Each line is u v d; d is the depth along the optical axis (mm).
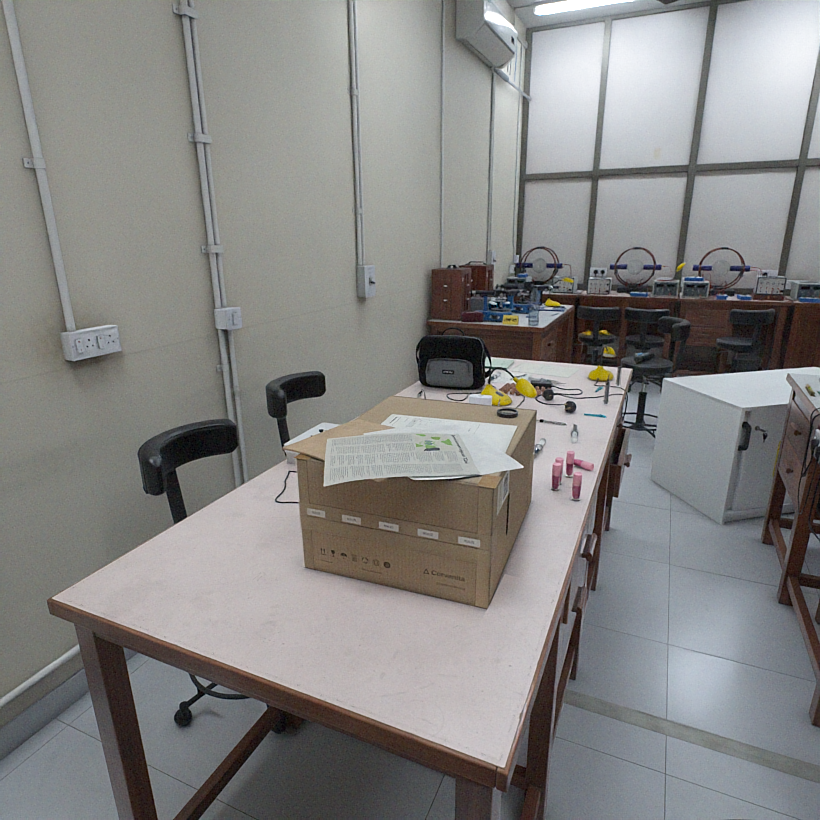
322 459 1064
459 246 4918
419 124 3904
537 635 962
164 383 2144
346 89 3033
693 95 5595
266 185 2539
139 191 1947
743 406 2880
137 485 2085
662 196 5950
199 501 2388
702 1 5341
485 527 981
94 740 1795
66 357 1766
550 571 1142
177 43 2018
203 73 2140
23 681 1774
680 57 5552
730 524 3067
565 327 5175
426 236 4240
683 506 3271
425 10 3783
